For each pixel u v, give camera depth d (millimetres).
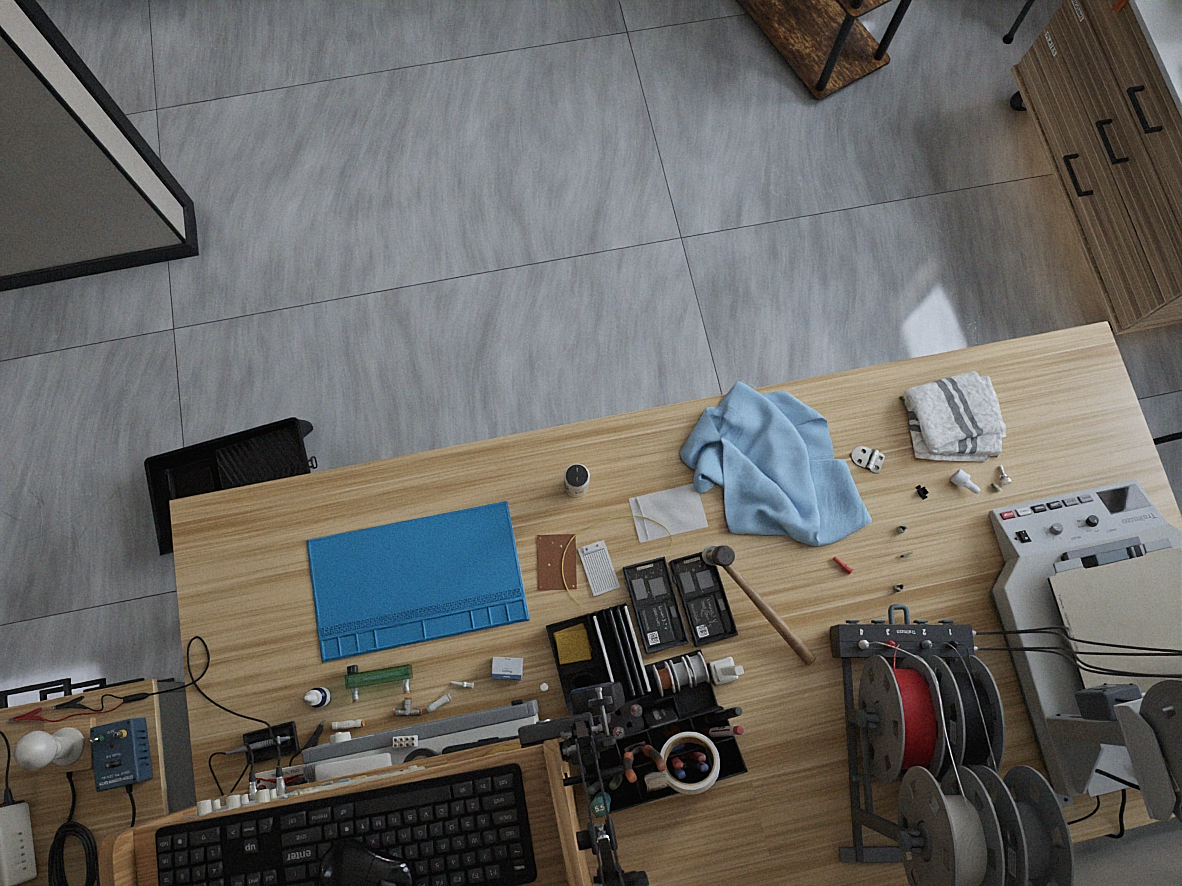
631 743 1437
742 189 2606
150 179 2270
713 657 1516
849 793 1461
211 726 1468
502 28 2741
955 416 1607
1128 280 2274
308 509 1569
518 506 1579
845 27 2388
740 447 1614
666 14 2768
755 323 2493
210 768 1435
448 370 2436
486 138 2634
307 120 2639
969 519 1589
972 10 2799
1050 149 2483
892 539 1577
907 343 2486
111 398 2395
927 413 1598
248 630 1511
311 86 2671
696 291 2515
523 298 2498
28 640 2220
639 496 1586
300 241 2532
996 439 1606
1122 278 2295
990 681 1328
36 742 1333
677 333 2480
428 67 2697
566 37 2736
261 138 2620
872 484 1603
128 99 2648
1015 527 1541
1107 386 1663
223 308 2472
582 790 1454
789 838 1441
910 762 1324
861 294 2524
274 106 2650
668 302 2504
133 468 2345
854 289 2527
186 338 2446
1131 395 1660
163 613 2246
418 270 2515
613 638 1501
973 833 1147
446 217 2561
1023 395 1655
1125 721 1066
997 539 1580
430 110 2656
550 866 1025
